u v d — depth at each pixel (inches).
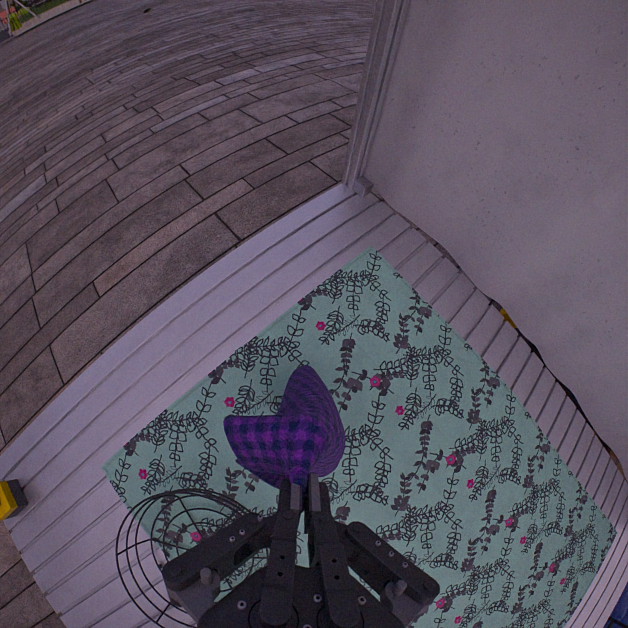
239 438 7.62
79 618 11.04
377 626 2.70
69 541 13.72
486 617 13.60
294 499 5.54
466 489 17.94
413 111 17.61
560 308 17.99
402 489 17.86
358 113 19.43
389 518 16.94
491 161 15.93
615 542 15.38
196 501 16.49
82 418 17.48
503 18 8.29
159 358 19.94
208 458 17.72
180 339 20.62
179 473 17.08
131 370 19.36
